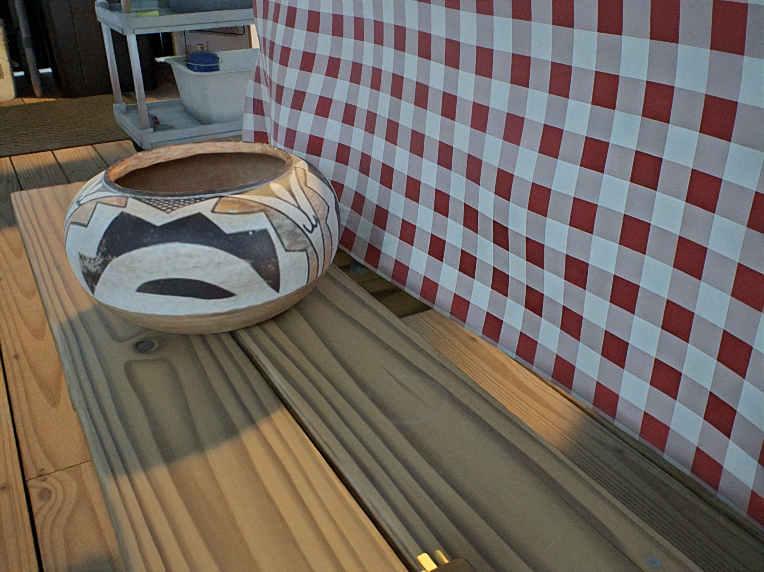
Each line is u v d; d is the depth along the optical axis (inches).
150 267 22.69
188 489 19.29
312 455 20.42
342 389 23.21
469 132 28.00
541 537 17.59
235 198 23.62
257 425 21.66
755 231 18.56
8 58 140.02
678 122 19.98
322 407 22.38
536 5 23.40
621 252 22.55
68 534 41.46
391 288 40.36
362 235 35.04
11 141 114.63
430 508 18.51
